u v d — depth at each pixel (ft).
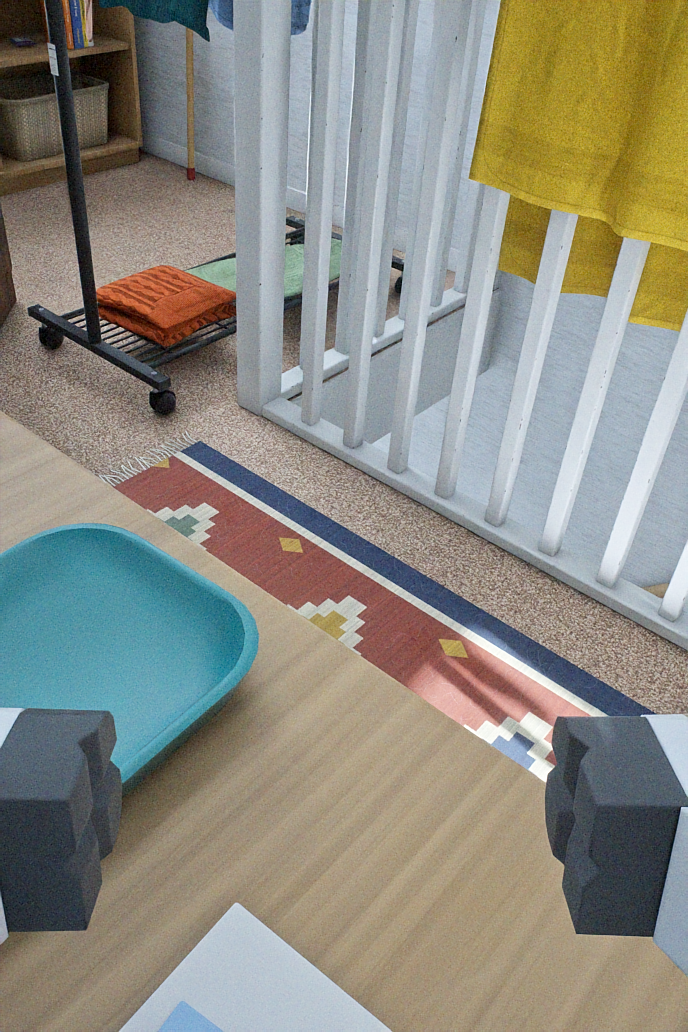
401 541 5.286
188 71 9.213
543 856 0.894
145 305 6.340
